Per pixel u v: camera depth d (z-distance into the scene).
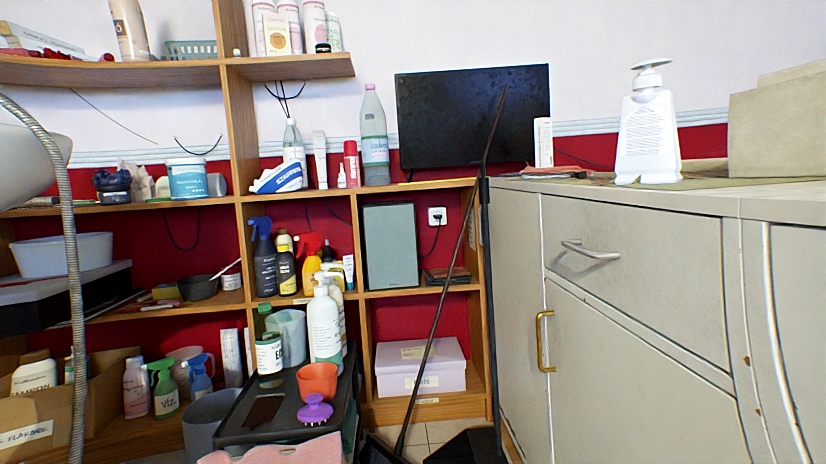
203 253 1.600
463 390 1.428
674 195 0.453
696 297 0.438
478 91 1.472
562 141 1.615
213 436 0.908
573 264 0.715
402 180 1.604
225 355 1.537
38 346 1.608
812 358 0.352
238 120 1.359
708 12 1.594
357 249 1.350
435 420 1.441
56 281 1.277
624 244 0.557
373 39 1.555
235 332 1.549
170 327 1.620
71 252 0.724
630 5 1.580
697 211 0.423
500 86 1.473
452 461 1.242
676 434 0.499
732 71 1.616
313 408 0.951
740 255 0.384
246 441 0.901
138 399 1.438
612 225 0.582
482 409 1.444
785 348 0.366
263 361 1.110
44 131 0.707
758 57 1.615
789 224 0.358
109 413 1.438
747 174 0.563
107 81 1.422
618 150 0.604
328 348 1.136
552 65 1.588
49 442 1.378
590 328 0.672
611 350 0.613
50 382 1.508
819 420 0.361
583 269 0.679
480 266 1.370
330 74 1.491
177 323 1.620
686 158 1.639
